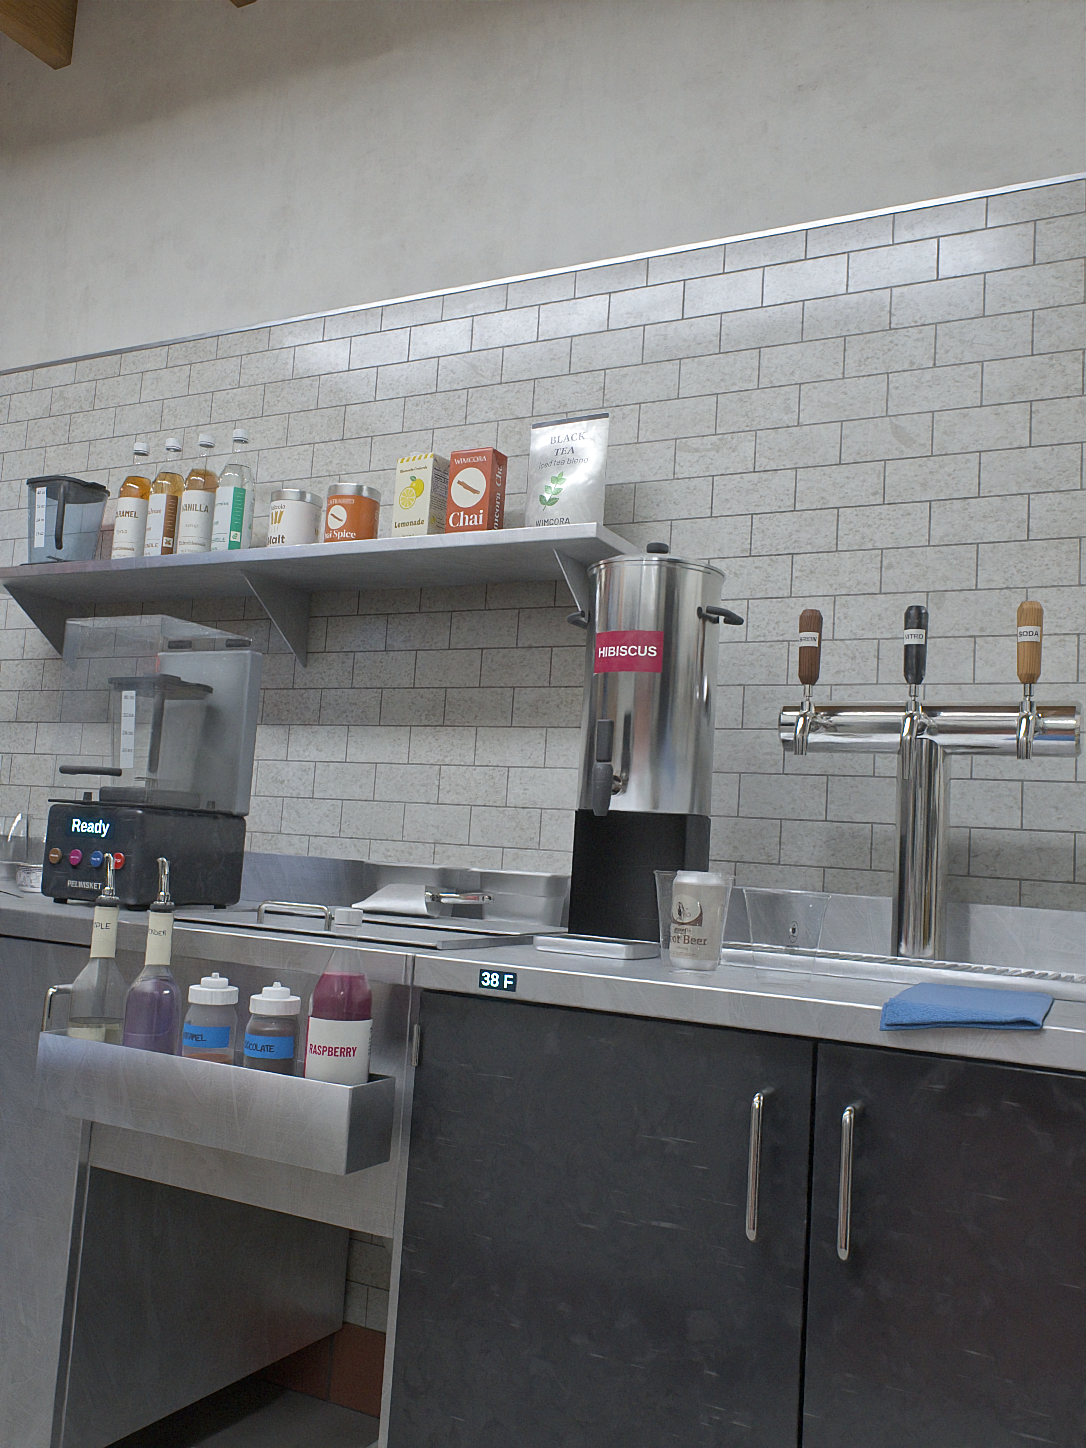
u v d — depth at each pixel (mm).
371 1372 2297
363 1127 1464
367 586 2487
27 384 3097
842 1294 1263
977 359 2014
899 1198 1249
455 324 2508
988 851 1912
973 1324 1203
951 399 2025
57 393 3041
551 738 2289
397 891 2021
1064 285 1965
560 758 2275
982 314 2019
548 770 2283
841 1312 1261
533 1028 1460
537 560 2175
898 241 2100
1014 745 1725
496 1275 1443
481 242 2503
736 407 2200
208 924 1813
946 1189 1230
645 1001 1387
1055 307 1967
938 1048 1238
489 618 2383
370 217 2647
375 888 2403
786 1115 1311
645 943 1707
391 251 2609
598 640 1833
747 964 1646
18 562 3029
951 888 1930
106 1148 1766
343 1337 2334
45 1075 1669
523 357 2422
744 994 1336
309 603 2584
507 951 1663
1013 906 1868
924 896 1749
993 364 2001
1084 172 1970
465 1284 1459
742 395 2197
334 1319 2282
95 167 3080
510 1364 1421
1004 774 1915
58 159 3150
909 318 2075
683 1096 1366
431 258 2557
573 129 2434
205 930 1695
